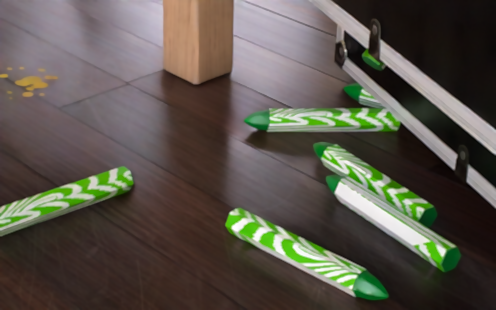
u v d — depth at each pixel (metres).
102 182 0.691
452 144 0.702
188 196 0.706
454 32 0.536
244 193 0.712
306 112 0.789
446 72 0.550
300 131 0.794
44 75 0.873
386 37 0.614
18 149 0.758
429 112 0.728
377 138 0.788
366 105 0.837
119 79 0.871
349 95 0.844
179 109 0.823
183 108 0.825
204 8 0.834
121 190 0.702
